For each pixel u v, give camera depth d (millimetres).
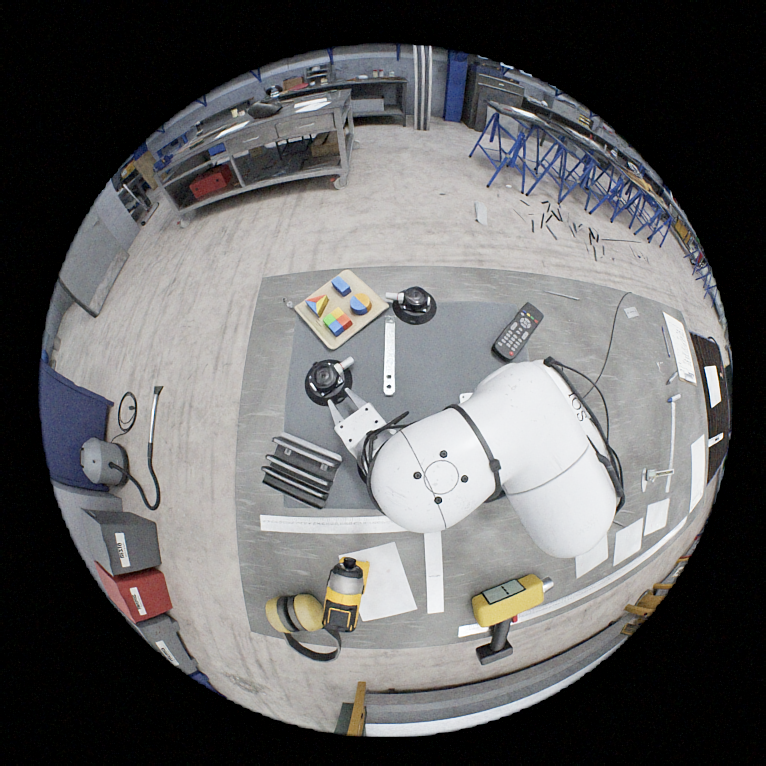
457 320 661
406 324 659
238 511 537
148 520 1269
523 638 1068
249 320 1711
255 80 1524
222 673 900
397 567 503
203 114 1856
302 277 714
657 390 602
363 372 624
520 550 503
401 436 173
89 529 702
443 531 524
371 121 2801
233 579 1224
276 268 1840
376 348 641
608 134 1764
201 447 1463
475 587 482
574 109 1532
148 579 986
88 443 1036
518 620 443
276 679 965
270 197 2152
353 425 451
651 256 2031
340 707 882
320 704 885
